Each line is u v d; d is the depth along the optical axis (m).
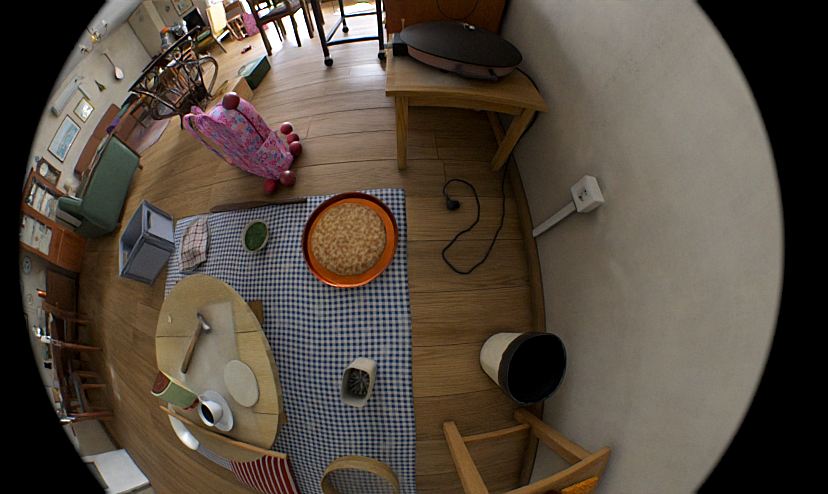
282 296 0.765
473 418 0.626
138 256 0.606
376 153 0.947
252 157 0.730
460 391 0.662
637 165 0.264
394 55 0.544
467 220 0.847
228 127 0.555
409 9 0.591
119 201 0.838
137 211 0.630
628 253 0.318
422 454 0.584
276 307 0.752
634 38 0.121
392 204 0.868
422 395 0.662
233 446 0.375
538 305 0.701
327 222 0.837
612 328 0.347
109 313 0.663
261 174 0.896
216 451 0.354
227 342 0.487
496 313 0.742
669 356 0.160
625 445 0.168
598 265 0.421
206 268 0.796
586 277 0.467
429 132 0.984
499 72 0.485
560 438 0.353
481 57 0.442
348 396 0.571
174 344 0.467
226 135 0.605
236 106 0.546
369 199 0.864
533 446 0.520
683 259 0.165
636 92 0.198
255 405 0.435
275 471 0.474
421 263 0.800
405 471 0.557
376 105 1.052
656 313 0.221
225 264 0.802
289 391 0.657
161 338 0.468
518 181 0.833
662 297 0.211
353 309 0.753
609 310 0.367
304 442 0.590
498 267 0.791
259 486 0.421
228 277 0.785
